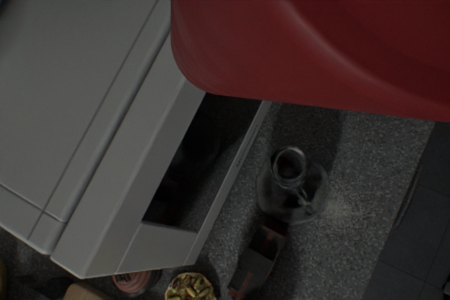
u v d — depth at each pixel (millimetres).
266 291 445
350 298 422
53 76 260
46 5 278
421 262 1207
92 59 255
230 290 442
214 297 448
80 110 247
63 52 263
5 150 254
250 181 483
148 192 255
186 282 454
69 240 228
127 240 256
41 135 250
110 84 246
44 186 239
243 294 412
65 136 245
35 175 243
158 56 245
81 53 259
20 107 260
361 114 470
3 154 254
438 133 1291
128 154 232
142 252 289
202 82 128
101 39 258
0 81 271
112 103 242
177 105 242
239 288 414
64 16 271
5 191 246
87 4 268
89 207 230
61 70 259
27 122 255
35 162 246
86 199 232
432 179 1260
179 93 237
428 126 447
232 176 452
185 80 238
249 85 64
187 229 377
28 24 278
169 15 249
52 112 252
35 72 265
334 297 426
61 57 262
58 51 264
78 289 480
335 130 473
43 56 266
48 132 249
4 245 549
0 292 505
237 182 487
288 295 438
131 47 249
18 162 249
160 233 308
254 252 407
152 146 233
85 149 239
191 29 66
